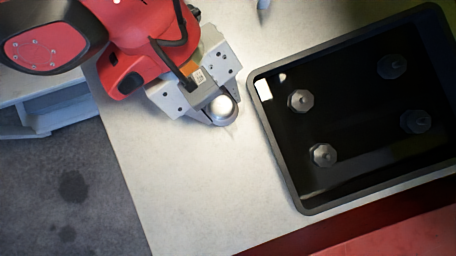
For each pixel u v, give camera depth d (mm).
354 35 599
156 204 649
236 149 652
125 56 413
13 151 1547
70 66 375
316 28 660
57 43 351
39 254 1534
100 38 363
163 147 652
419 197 728
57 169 1545
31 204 1540
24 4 331
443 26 600
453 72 613
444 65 626
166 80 452
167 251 646
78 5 338
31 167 1545
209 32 467
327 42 599
